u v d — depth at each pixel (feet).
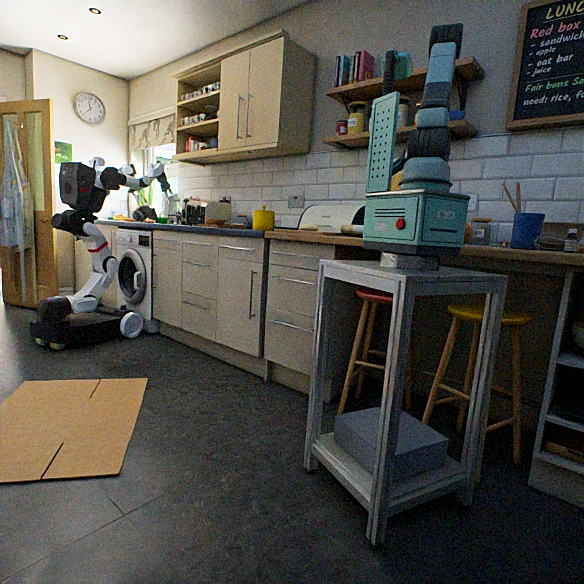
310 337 6.603
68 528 3.644
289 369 7.279
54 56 11.815
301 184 8.821
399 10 6.990
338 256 6.225
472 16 6.198
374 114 4.023
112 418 5.706
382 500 3.530
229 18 9.168
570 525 4.094
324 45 8.123
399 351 3.289
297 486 4.490
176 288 9.146
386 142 3.877
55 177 12.363
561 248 5.082
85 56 11.792
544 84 5.604
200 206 9.448
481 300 6.470
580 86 5.328
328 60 8.088
